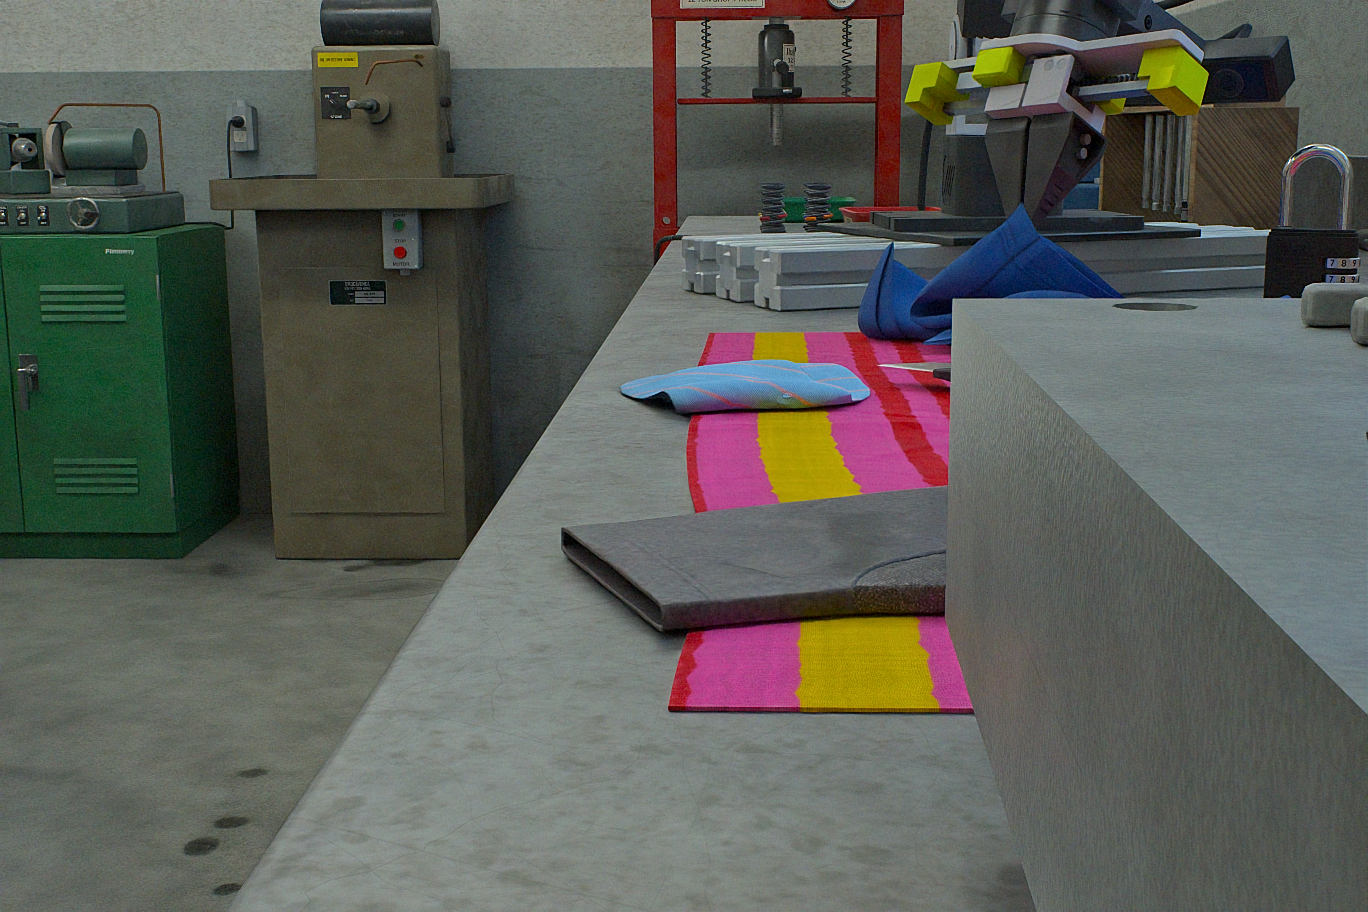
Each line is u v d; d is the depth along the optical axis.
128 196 3.814
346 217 3.752
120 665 3.131
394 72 3.950
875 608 0.369
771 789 0.275
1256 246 1.175
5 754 2.677
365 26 3.971
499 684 0.329
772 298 1.045
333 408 3.836
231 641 3.277
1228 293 1.143
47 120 4.216
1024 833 0.178
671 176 3.845
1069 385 0.169
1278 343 0.202
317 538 3.903
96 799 2.491
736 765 0.286
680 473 0.537
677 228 3.970
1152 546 0.115
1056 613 0.157
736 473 0.531
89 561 3.914
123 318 3.791
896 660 0.339
